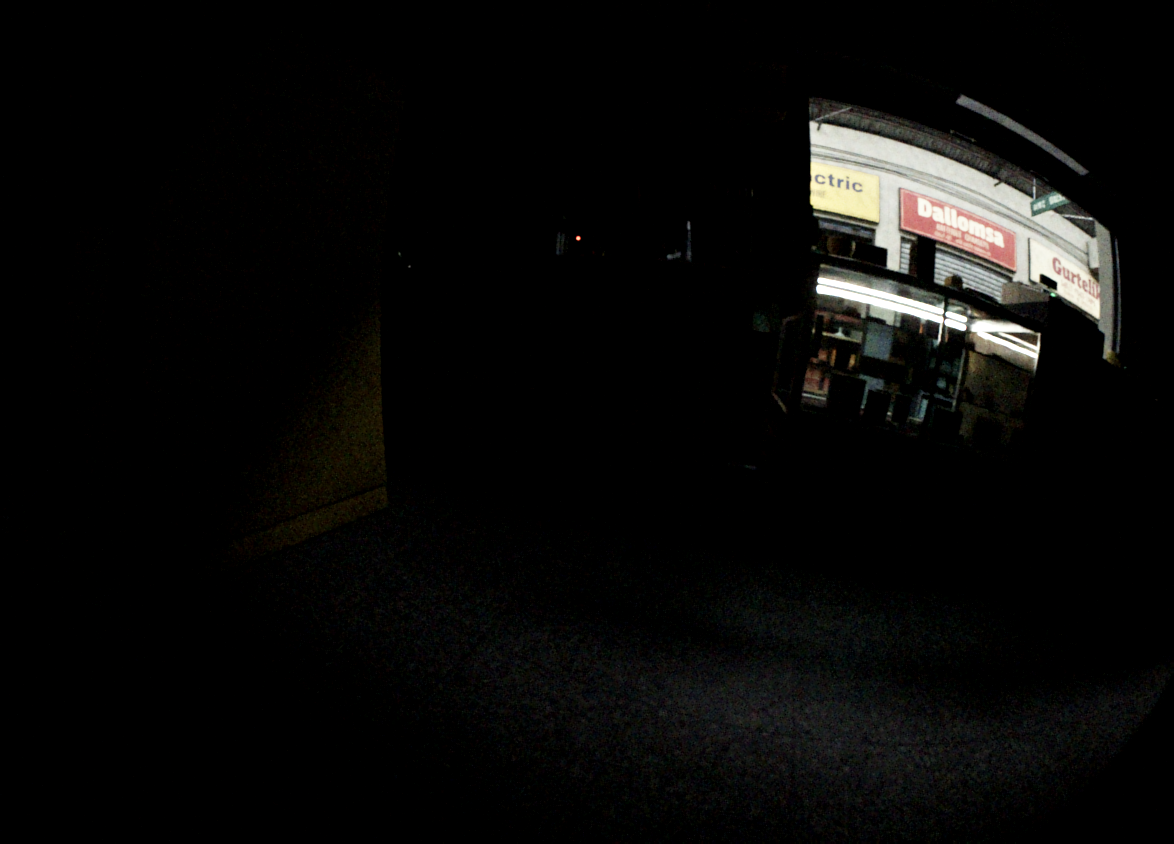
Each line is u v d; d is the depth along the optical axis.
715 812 0.348
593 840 0.317
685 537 1.112
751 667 0.626
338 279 0.790
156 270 0.407
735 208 1.468
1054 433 0.725
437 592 0.779
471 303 1.691
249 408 0.667
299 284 0.706
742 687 0.579
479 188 2.108
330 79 0.551
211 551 0.609
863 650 0.630
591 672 0.618
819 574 0.928
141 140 0.088
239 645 0.490
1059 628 0.446
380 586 0.762
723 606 0.811
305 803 0.206
